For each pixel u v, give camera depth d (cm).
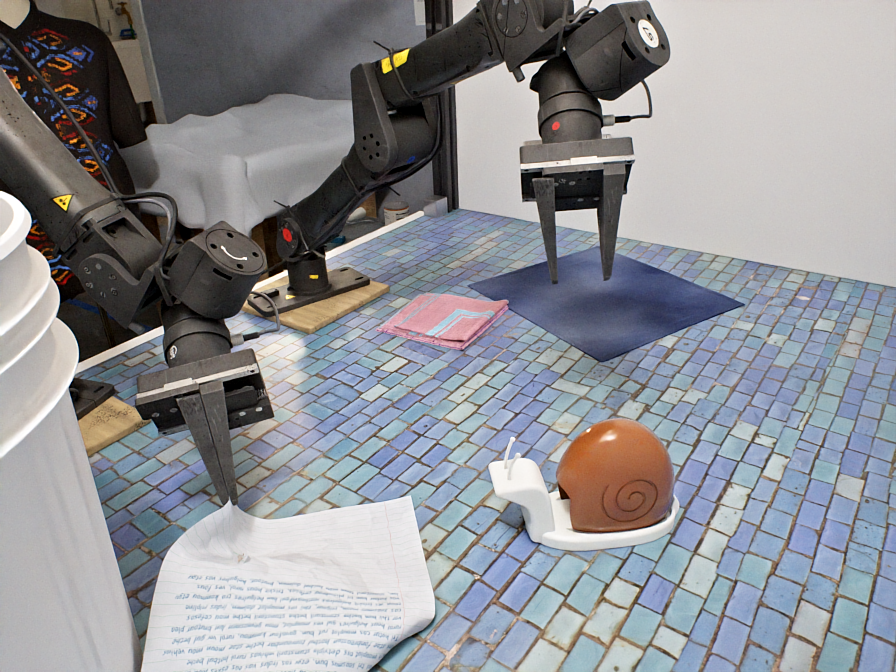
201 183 204.9
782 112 108.6
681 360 91.6
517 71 66.3
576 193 65.1
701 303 106.1
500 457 74.8
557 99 64.2
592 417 80.8
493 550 63.0
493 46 67.8
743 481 70.1
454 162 147.1
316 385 89.2
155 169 215.6
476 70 72.8
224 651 50.0
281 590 54.3
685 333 98.1
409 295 112.9
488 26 67.2
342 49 259.3
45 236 177.0
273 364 94.4
